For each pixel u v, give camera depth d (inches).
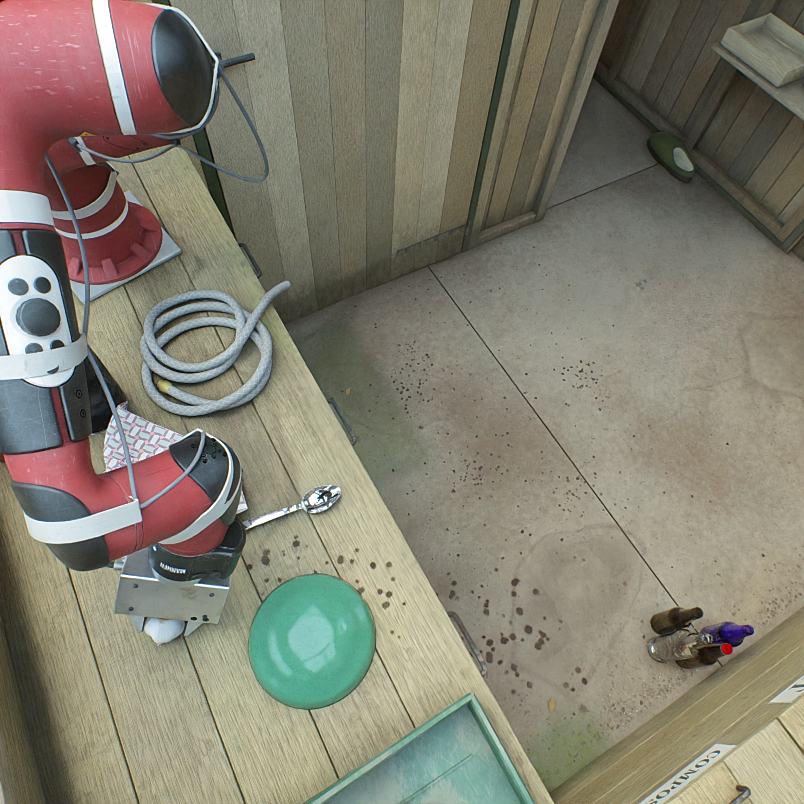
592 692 63.77
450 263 91.35
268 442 38.34
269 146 59.29
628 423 79.59
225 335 42.07
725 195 100.83
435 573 68.93
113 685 31.32
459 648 33.02
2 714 28.50
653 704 63.51
